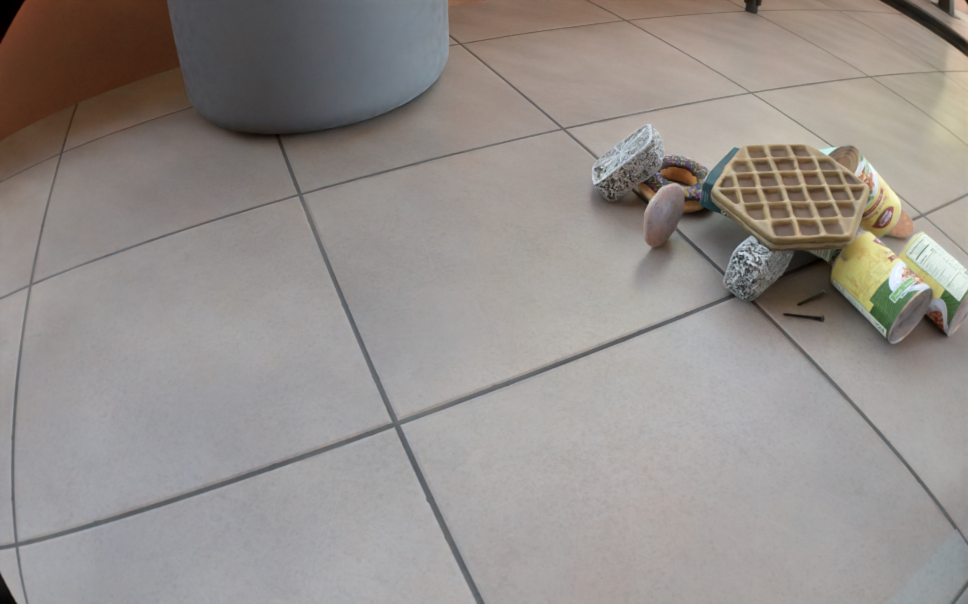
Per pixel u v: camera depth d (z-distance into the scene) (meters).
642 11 1.390
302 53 0.827
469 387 0.587
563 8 1.387
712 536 0.473
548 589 0.446
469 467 0.525
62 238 0.771
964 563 0.419
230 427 0.551
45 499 0.477
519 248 0.734
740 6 1.482
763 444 0.534
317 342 0.628
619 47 1.205
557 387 0.586
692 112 0.997
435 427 0.554
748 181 0.699
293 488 0.507
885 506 0.478
